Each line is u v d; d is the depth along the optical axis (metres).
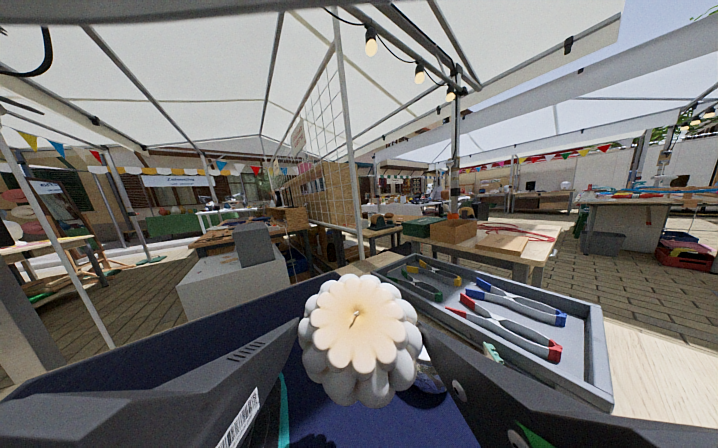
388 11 0.642
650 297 0.966
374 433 0.151
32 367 0.273
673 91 1.662
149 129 1.617
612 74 1.020
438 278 0.381
